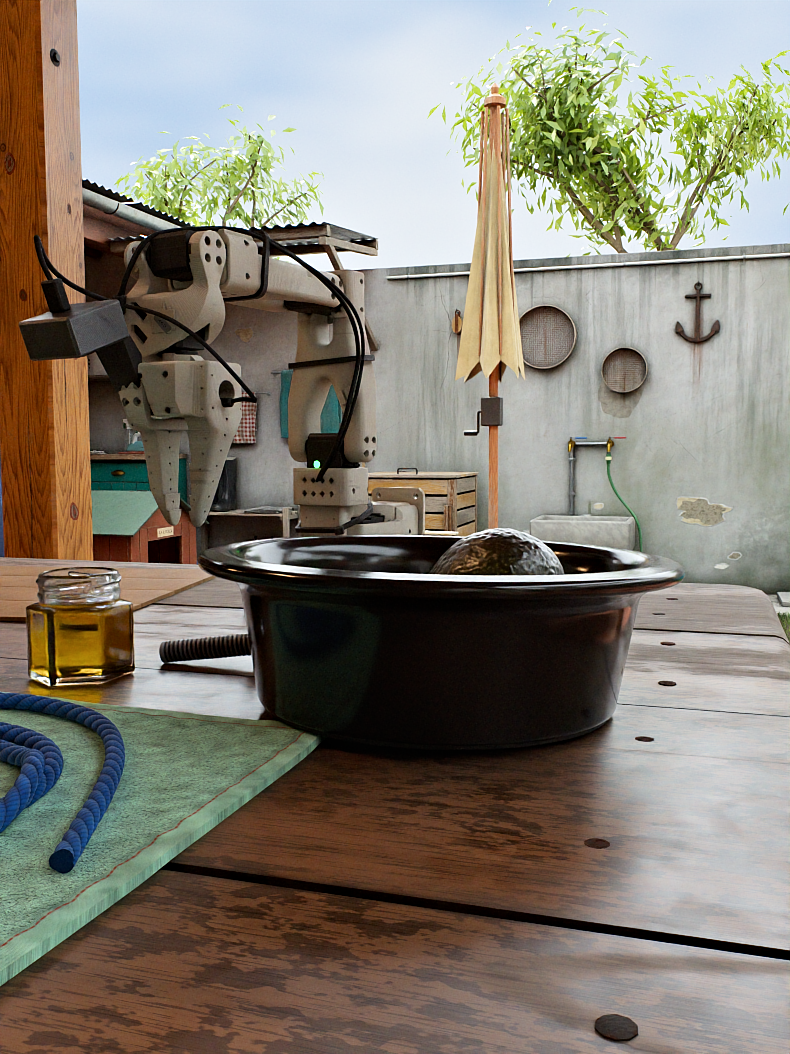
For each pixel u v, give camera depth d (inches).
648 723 18.92
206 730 18.04
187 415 22.63
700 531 236.61
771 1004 9.50
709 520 235.71
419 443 256.26
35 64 84.20
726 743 17.64
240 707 20.19
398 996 9.66
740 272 229.22
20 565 44.20
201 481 23.12
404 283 254.03
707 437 234.39
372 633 16.39
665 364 235.97
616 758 16.83
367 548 23.87
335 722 17.10
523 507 249.26
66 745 17.18
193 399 22.57
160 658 24.25
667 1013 9.36
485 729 16.63
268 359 267.35
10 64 84.95
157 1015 9.36
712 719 19.17
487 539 19.71
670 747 17.42
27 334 21.54
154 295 23.12
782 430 229.20
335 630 16.67
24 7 84.08
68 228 88.32
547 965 10.22
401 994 9.70
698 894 11.76
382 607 16.14
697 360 233.68
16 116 85.19
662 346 235.85
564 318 242.36
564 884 12.04
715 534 235.62
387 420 258.42
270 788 15.44
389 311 255.86
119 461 261.85
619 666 18.39
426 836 13.53
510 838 13.45
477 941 10.72
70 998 9.65
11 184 85.90
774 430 229.73
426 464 256.14
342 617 16.54
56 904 11.29
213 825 13.85
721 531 235.14
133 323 23.49
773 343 228.28
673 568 18.06
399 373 256.38
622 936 10.82
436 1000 9.59
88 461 91.93
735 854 12.90
